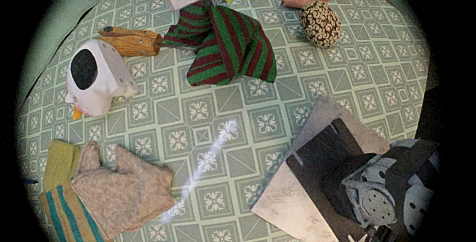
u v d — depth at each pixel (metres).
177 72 0.363
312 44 0.368
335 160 0.295
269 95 0.347
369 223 0.183
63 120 0.354
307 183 0.289
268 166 0.322
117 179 0.290
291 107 0.341
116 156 0.316
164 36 0.365
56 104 0.363
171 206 0.291
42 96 0.371
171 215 0.309
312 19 0.298
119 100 0.356
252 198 0.312
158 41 0.355
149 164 0.293
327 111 0.322
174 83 0.358
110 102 0.337
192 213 0.309
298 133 0.323
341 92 0.344
